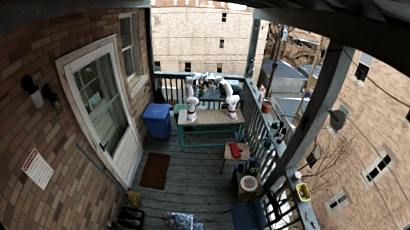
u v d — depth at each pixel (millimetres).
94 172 1119
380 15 527
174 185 1971
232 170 2338
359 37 565
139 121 2504
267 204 1546
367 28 499
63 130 785
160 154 2435
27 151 356
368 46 512
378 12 519
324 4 1009
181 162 2372
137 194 1598
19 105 344
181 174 2166
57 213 415
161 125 2543
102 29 1271
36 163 411
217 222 1538
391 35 360
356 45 594
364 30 522
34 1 311
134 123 2215
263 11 2079
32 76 465
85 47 1017
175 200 1755
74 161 856
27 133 392
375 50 470
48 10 474
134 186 1798
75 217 598
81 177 896
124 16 1852
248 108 2898
